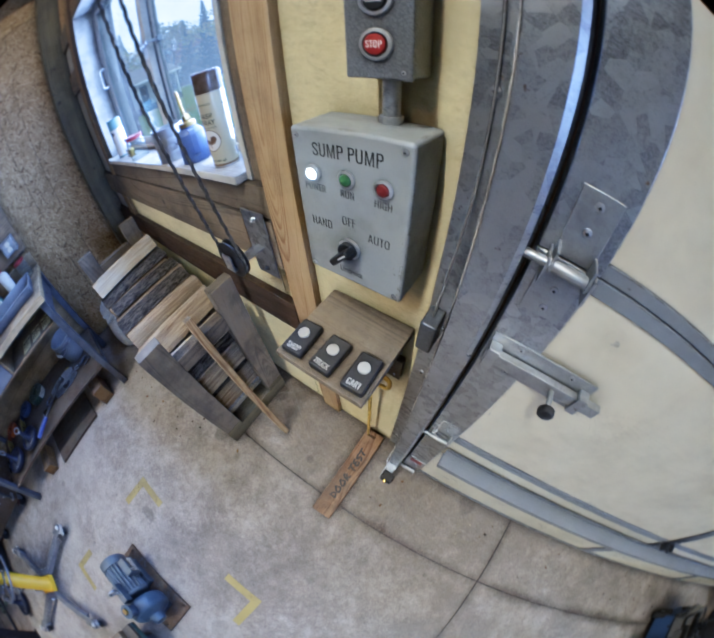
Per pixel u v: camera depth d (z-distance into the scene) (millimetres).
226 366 940
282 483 1208
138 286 1080
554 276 261
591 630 539
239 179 528
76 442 1225
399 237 338
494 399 490
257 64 299
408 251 356
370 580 940
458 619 785
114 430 1319
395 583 925
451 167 313
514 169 179
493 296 282
